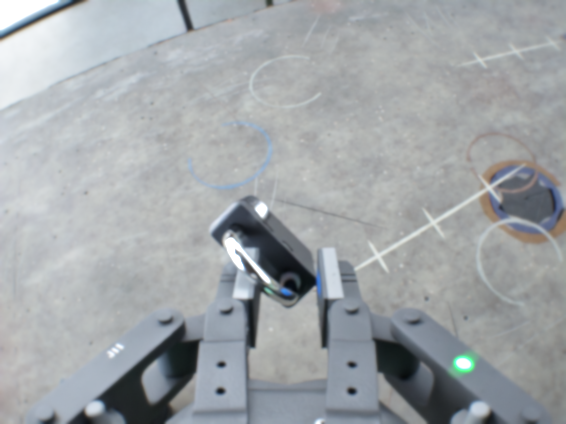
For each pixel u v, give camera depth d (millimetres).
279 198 403
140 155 457
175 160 446
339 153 422
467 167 394
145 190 430
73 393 96
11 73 2352
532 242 344
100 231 411
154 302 363
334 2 569
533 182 375
